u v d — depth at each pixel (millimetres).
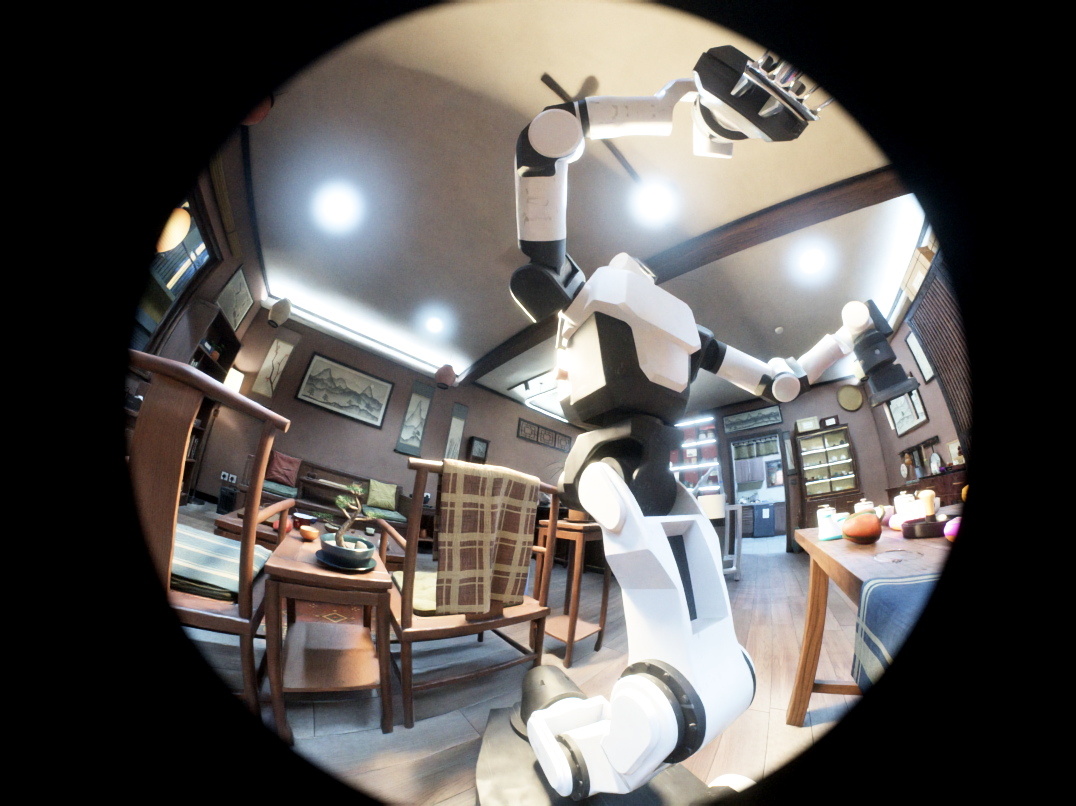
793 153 620
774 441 3311
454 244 1765
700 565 289
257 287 1604
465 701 534
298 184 920
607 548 332
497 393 4529
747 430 3699
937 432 739
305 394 2296
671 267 1671
